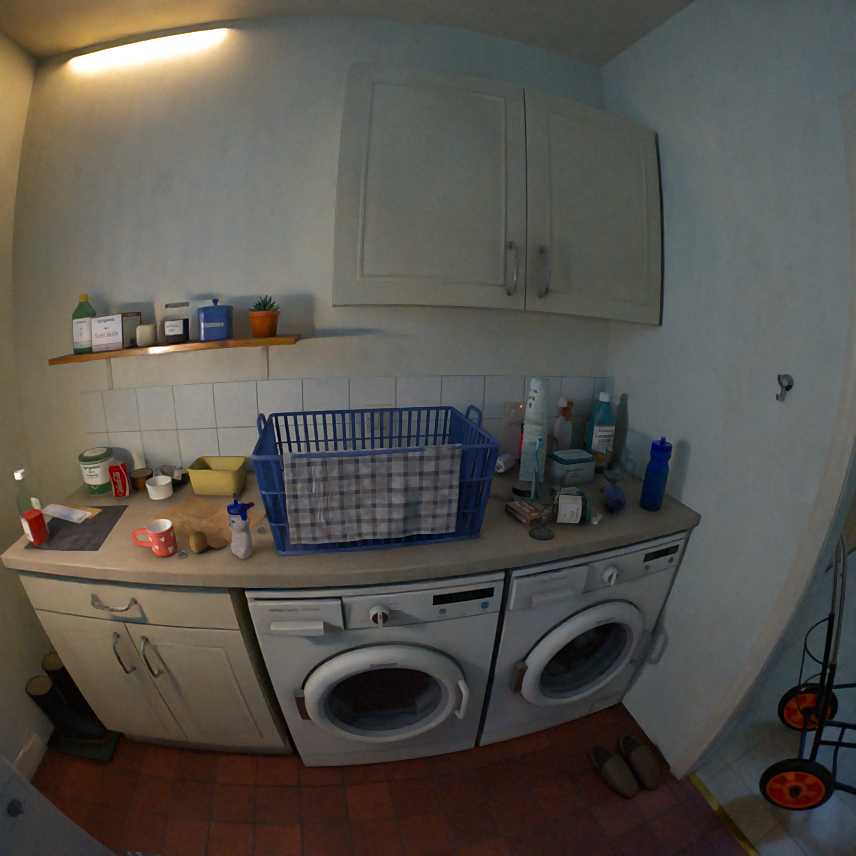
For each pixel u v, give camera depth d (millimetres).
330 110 1064
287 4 829
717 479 994
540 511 1065
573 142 964
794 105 517
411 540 953
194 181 1029
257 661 933
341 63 1012
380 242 943
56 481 1144
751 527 856
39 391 1048
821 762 727
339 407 1342
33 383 1033
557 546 934
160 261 1076
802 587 657
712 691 884
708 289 977
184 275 1112
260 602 810
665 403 1218
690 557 1084
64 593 705
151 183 986
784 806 624
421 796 967
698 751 854
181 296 1128
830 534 612
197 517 978
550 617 1024
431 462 868
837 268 553
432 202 941
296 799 902
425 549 924
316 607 837
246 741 953
